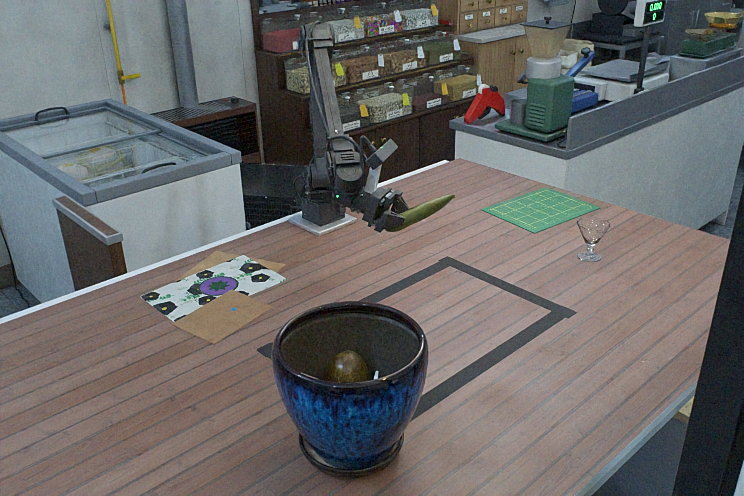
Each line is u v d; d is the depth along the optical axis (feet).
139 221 8.537
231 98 12.829
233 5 13.043
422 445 4.136
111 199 8.211
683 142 11.131
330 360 4.276
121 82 11.872
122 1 11.648
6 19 10.569
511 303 5.557
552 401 4.477
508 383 4.649
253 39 13.558
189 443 4.180
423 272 6.034
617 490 6.609
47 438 4.237
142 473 3.967
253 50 13.634
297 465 4.005
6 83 10.846
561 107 9.055
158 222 8.719
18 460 4.074
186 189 8.841
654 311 5.420
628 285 5.785
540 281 5.866
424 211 5.130
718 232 13.345
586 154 9.173
